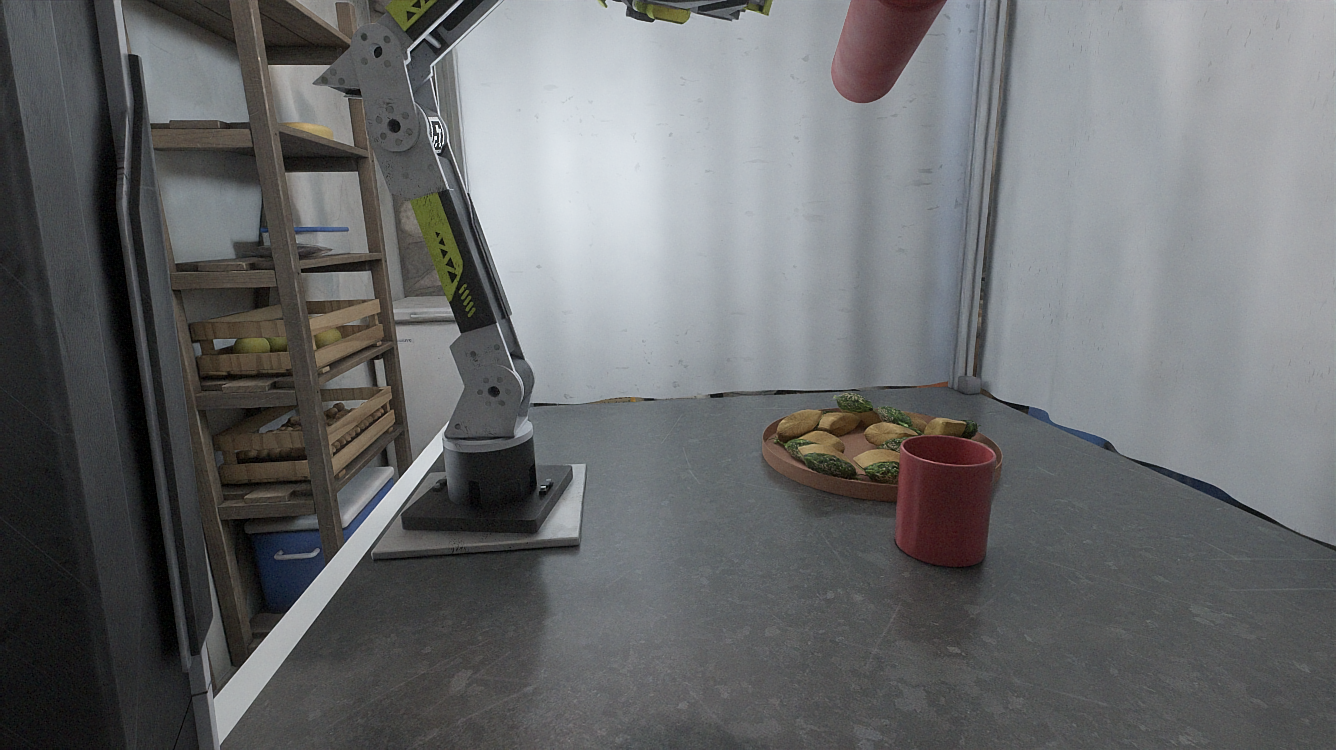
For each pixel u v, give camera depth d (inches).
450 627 18.84
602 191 40.69
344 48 74.41
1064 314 35.48
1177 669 16.44
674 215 41.06
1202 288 27.43
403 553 22.84
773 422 35.31
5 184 3.12
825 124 40.74
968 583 20.55
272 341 68.37
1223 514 24.92
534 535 23.65
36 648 3.55
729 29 39.35
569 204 39.85
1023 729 14.61
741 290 43.46
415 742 14.61
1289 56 23.70
